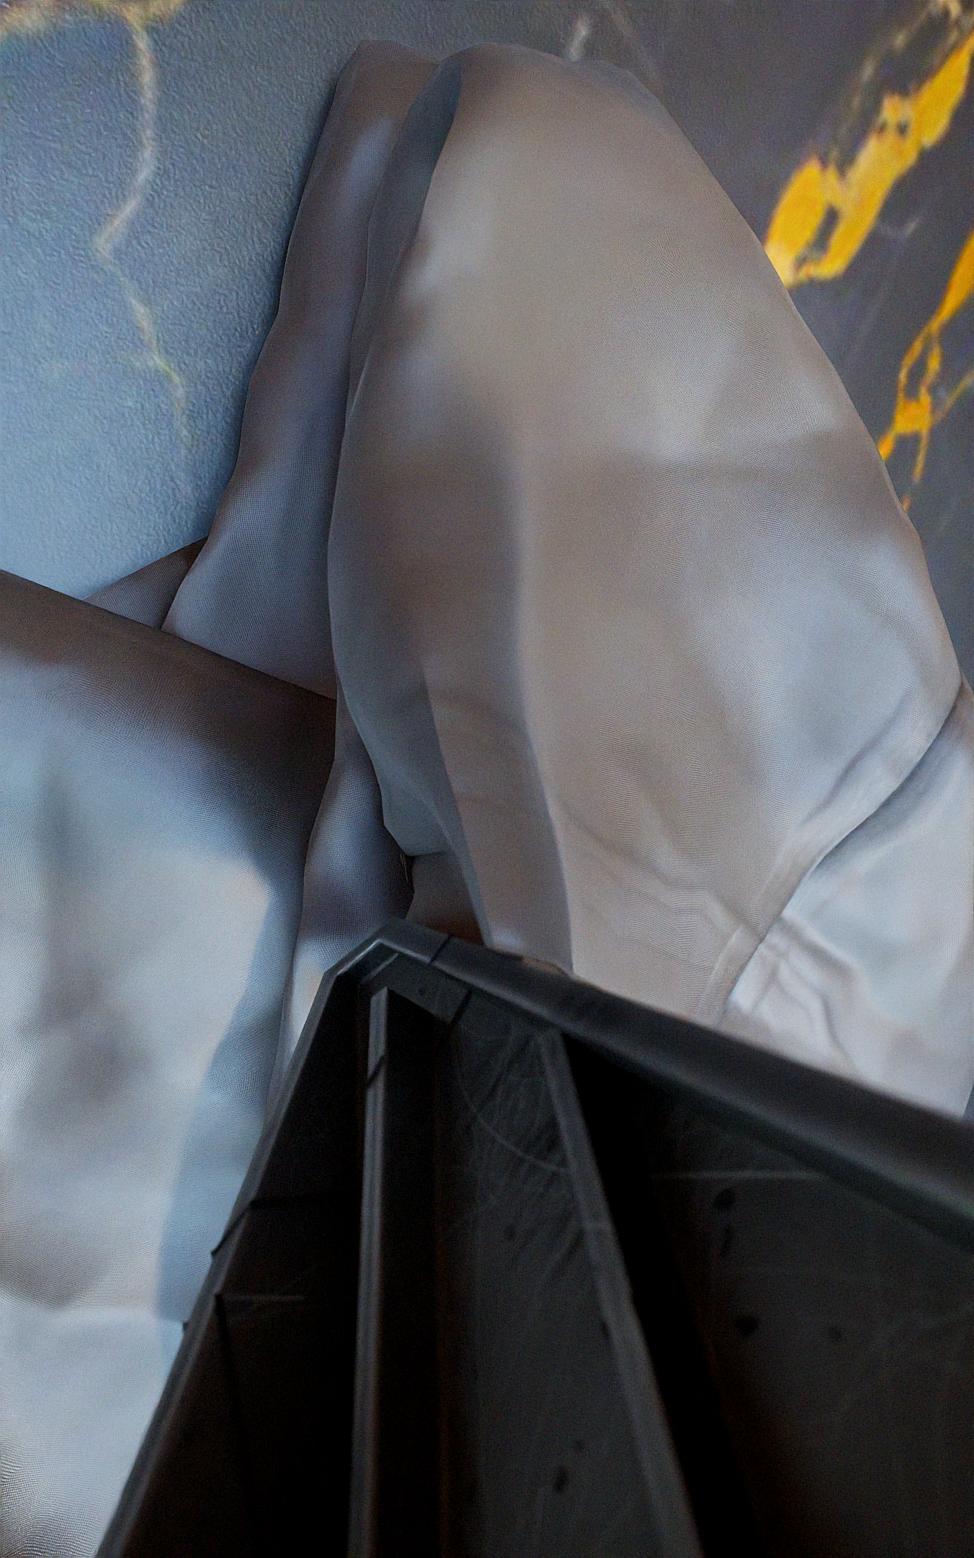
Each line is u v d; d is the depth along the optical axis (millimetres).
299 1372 76
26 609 117
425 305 101
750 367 135
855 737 145
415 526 93
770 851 147
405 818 109
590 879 118
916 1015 163
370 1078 89
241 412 143
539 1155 79
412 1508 67
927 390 202
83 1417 145
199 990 131
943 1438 51
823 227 186
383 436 98
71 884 124
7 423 130
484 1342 73
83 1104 137
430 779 86
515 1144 81
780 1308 60
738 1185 65
